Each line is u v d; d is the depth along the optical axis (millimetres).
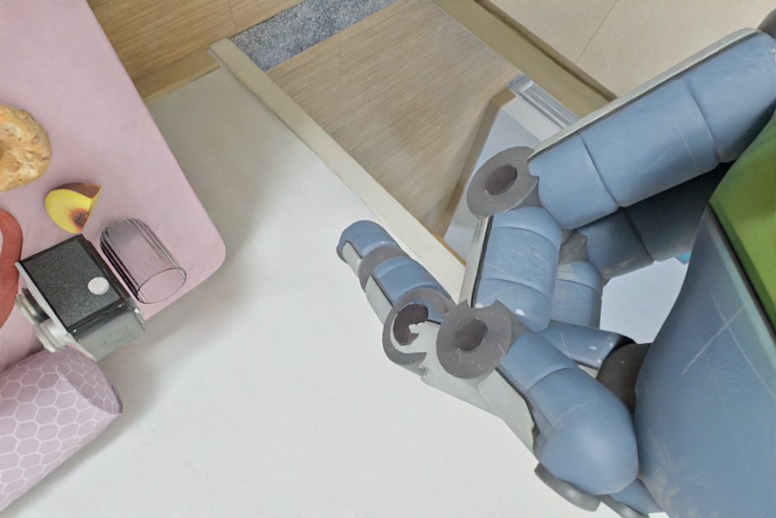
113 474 713
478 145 3000
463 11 1381
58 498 694
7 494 575
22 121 367
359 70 1580
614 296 4533
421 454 763
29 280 483
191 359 795
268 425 762
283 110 1026
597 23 1075
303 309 850
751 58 64
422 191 3037
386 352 105
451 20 1755
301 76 1397
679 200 86
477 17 1355
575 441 58
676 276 3790
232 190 943
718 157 72
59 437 580
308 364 809
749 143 69
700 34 944
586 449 57
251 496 716
